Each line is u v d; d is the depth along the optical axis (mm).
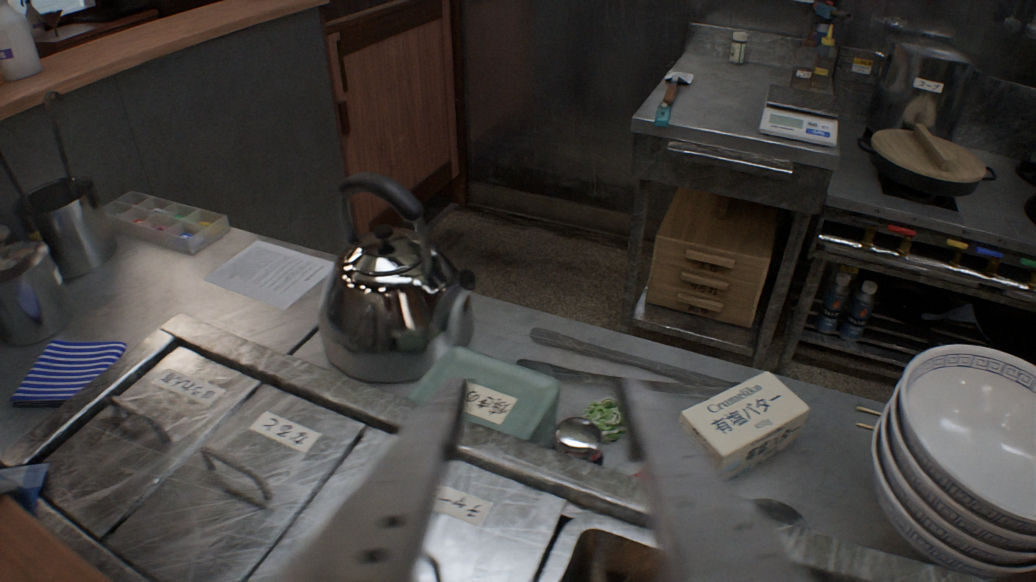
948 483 405
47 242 828
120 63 1063
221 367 492
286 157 1622
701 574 83
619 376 710
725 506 99
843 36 1751
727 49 1897
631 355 713
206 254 929
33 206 879
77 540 344
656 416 133
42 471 388
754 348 1686
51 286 746
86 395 451
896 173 1371
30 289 713
